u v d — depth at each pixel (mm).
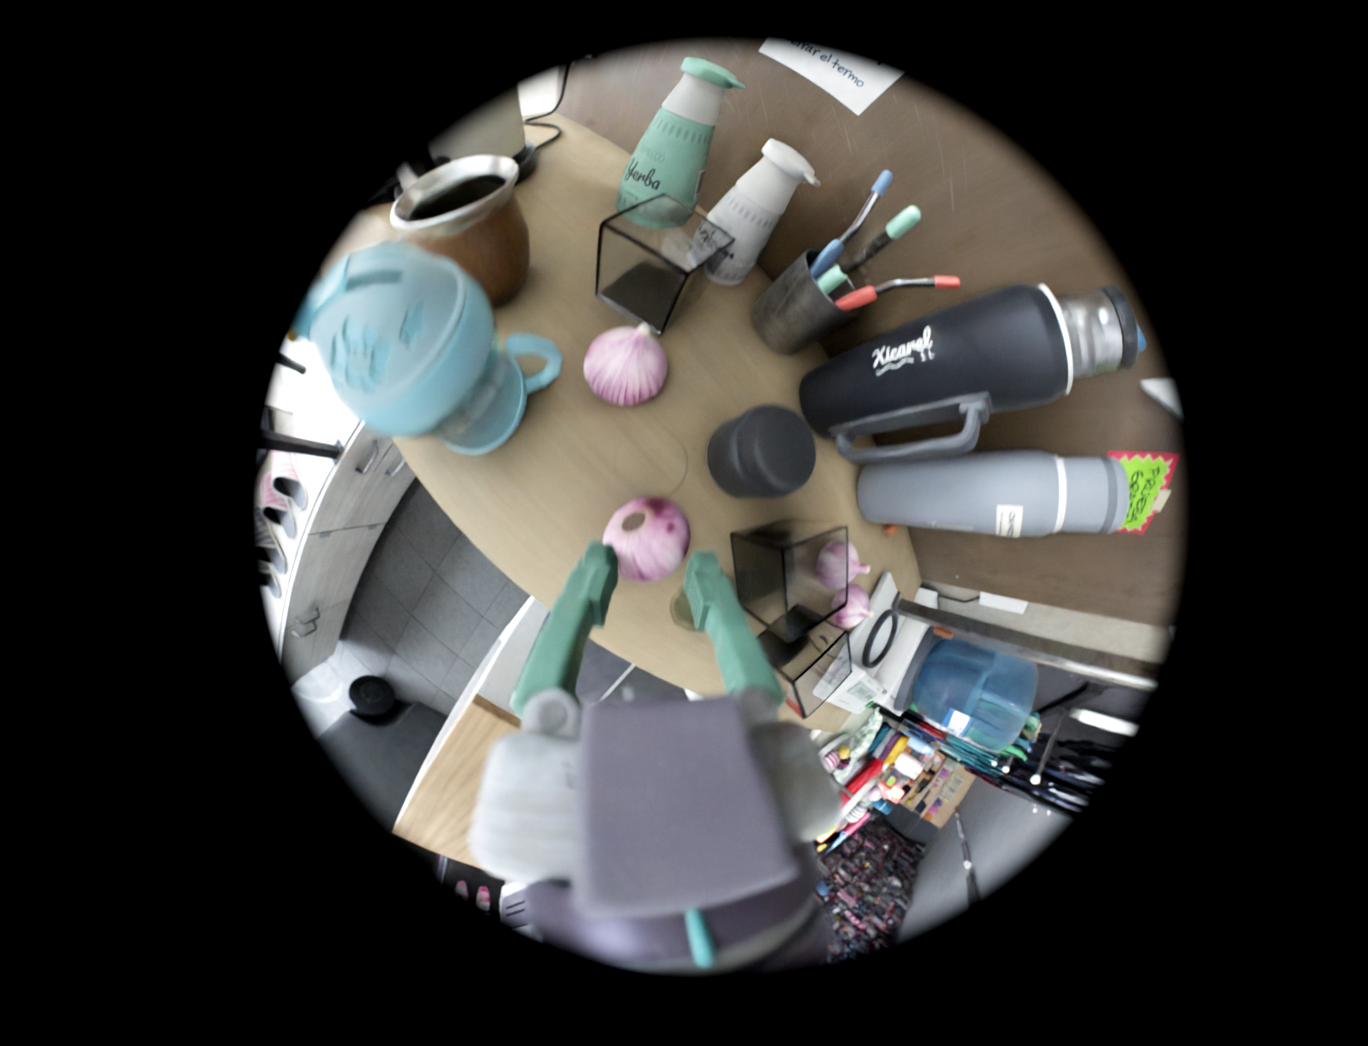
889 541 377
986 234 59
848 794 472
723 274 190
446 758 85
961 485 183
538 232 111
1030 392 76
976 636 227
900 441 301
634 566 132
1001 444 180
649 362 142
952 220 70
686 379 196
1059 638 204
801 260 142
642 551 132
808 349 266
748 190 102
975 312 81
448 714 530
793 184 93
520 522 142
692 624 209
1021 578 244
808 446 171
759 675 79
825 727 344
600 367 132
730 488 197
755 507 235
